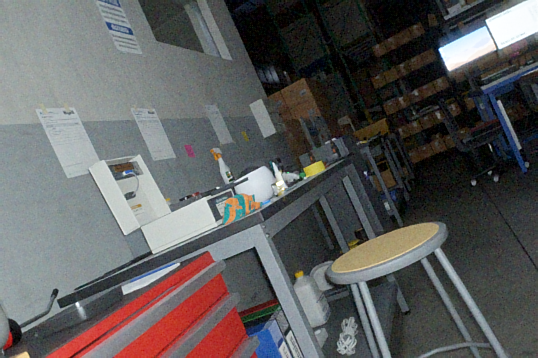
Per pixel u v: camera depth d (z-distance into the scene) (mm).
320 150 4235
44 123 1796
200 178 2697
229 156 3177
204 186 2701
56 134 1829
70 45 2130
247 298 2628
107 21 2489
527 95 4630
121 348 816
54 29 2072
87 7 2375
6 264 1421
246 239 1322
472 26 5977
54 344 812
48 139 1783
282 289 1307
